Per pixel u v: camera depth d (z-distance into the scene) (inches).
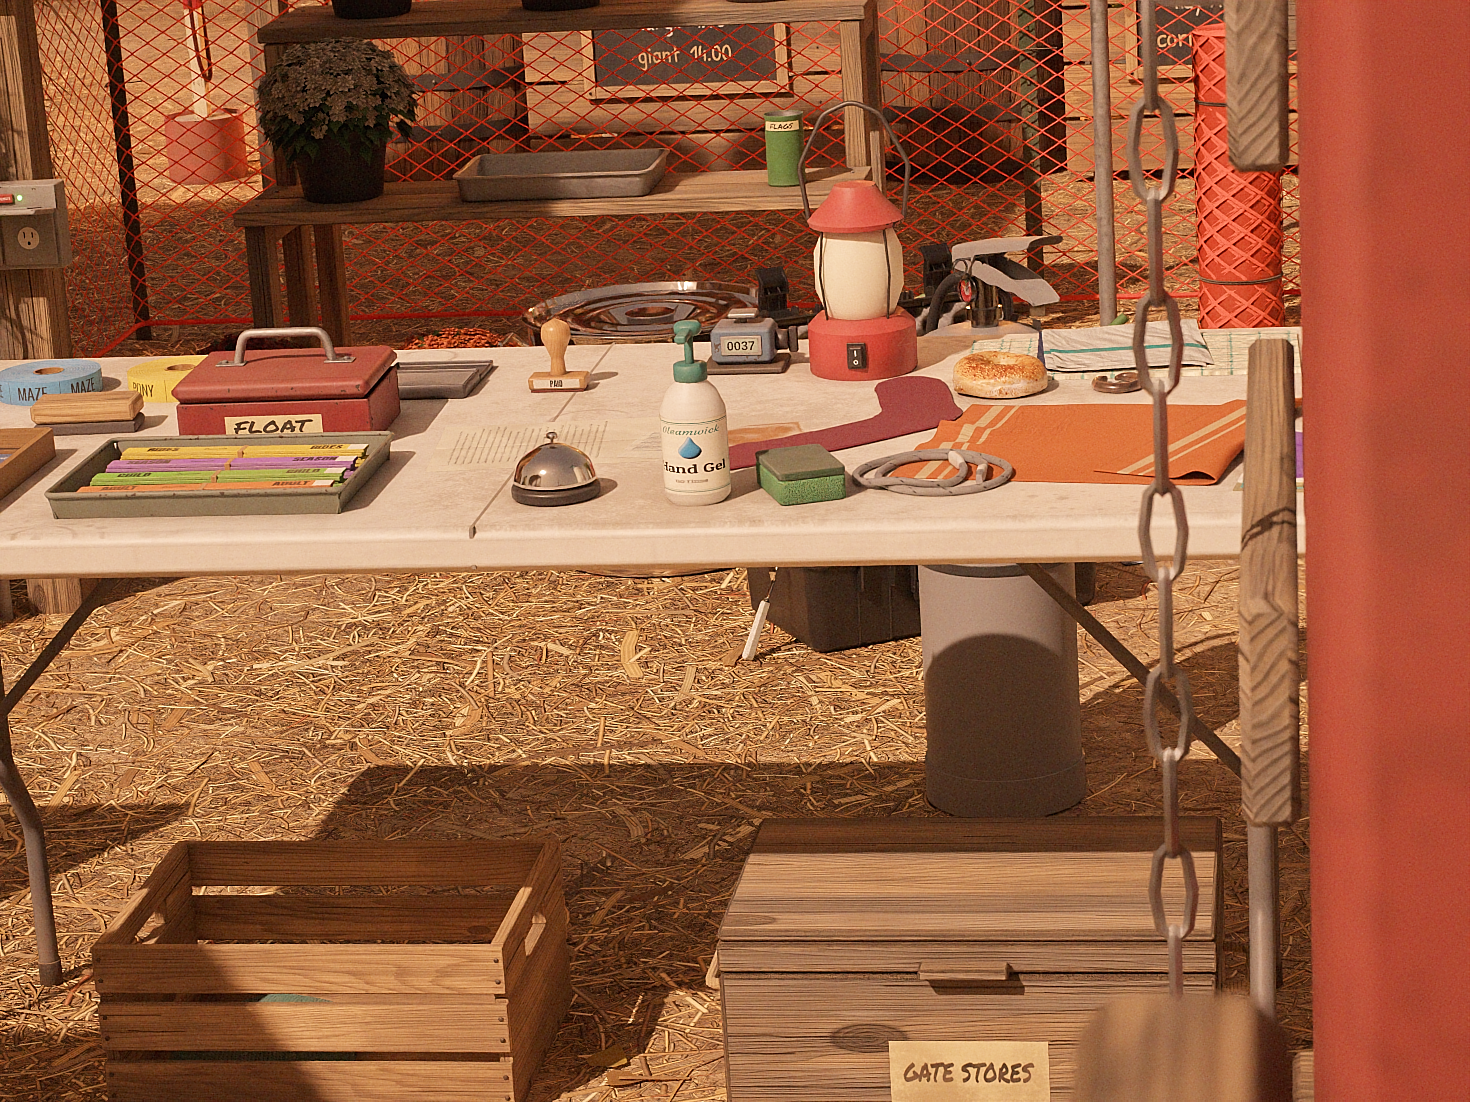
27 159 219.50
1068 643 181.20
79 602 227.20
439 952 149.53
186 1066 152.72
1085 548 128.40
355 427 143.85
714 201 257.26
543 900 157.45
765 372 152.22
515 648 214.84
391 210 260.91
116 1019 152.58
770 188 259.21
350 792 192.00
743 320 152.96
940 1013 142.56
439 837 184.58
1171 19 341.37
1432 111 10.90
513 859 161.20
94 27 506.26
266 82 262.23
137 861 183.85
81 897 179.41
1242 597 53.19
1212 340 152.61
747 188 259.75
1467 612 11.32
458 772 194.05
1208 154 273.18
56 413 148.79
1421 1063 11.76
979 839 151.02
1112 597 217.53
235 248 341.70
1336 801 11.67
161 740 202.25
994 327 178.46
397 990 150.30
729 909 145.14
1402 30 10.85
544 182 259.35
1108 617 213.73
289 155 261.85
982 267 176.70
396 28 267.98
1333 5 10.94
